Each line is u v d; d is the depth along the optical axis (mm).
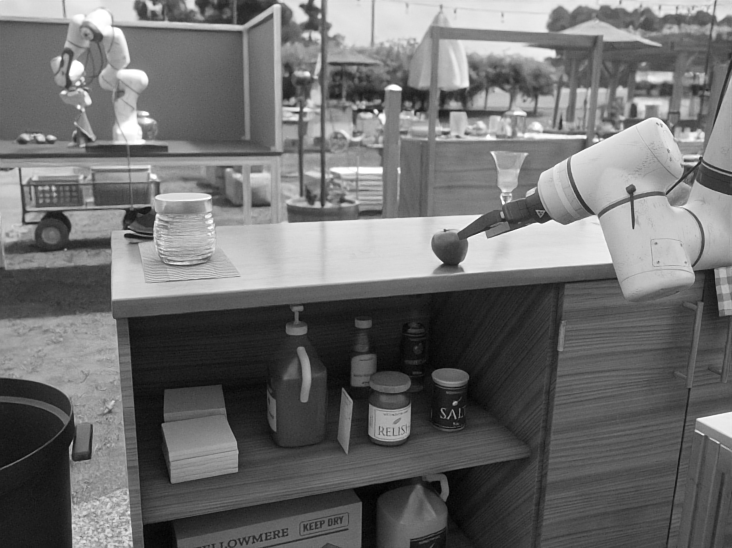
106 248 5506
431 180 5225
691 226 992
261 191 7705
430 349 1842
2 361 3121
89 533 1893
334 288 1115
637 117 16505
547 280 1251
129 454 1100
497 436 1455
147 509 1177
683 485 1516
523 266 1246
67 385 2872
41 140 4274
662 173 978
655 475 1479
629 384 1391
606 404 1384
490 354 1538
